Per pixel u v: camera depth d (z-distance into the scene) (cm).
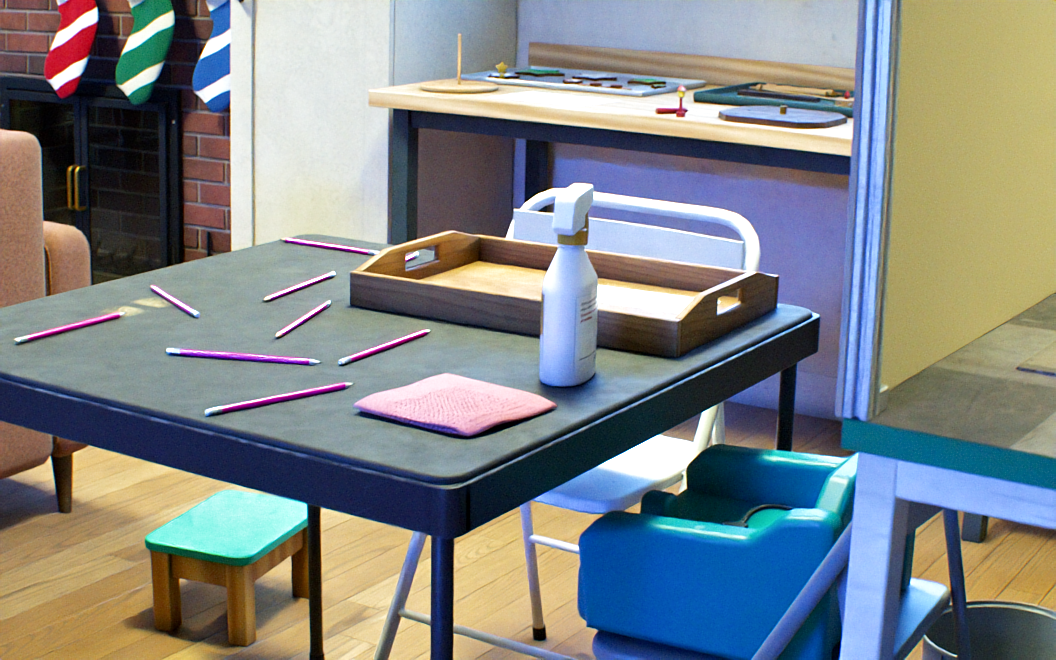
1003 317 151.8
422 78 425.3
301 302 227.2
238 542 293.8
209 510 308.6
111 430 182.5
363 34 416.5
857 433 122.8
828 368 429.4
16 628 294.7
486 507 165.2
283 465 170.2
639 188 448.1
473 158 449.4
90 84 501.4
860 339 121.9
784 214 428.0
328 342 207.6
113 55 497.1
